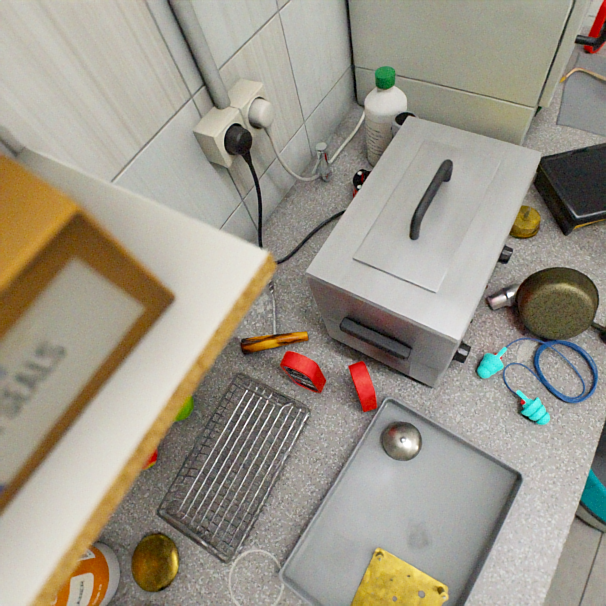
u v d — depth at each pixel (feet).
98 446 0.653
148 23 1.250
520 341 1.846
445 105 2.385
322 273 1.383
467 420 1.729
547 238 2.064
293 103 2.152
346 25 2.271
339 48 2.312
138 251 0.833
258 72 1.809
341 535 1.592
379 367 1.901
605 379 1.705
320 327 2.043
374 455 1.714
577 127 2.370
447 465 1.649
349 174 2.478
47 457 0.658
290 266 2.238
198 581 1.600
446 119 2.469
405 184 1.487
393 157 1.573
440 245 1.346
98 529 0.637
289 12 1.809
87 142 1.248
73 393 0.640
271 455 1.795
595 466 3.327
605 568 3.618
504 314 1.918
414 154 1.563
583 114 2.412
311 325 2.056
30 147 1.101
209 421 1.732
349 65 2.496
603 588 3.548
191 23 1.318
